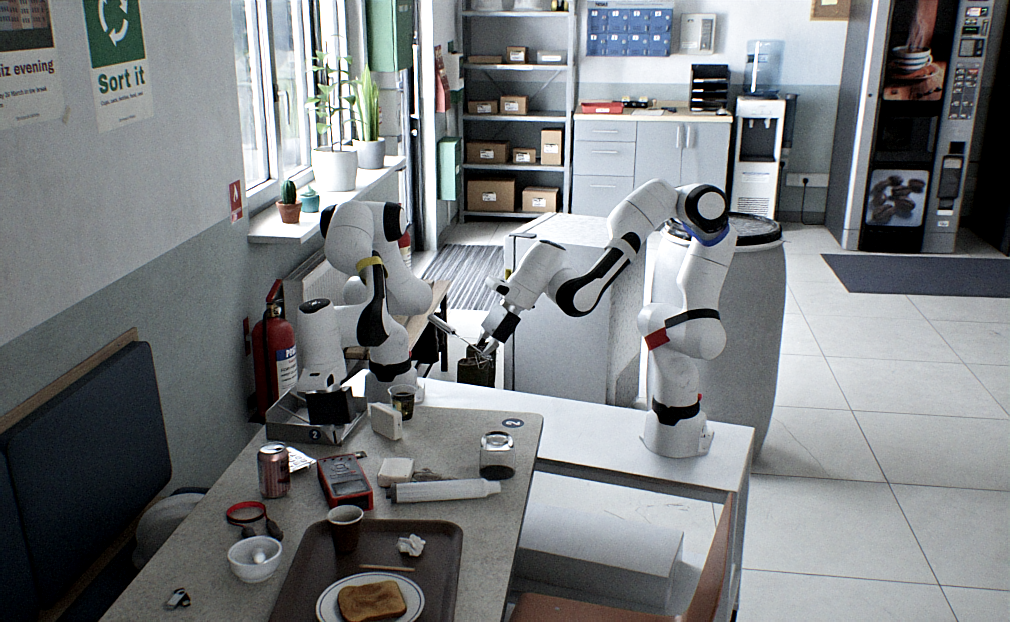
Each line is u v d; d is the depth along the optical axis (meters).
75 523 2.297
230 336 3.317
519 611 2.238
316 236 4.182
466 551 1.953
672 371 2.487
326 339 2.080
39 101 2.201
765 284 3.546
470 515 2.083
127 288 2.622
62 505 2.248
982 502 3.584
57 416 2.238
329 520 1.914
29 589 2.128
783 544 3.307
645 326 2.514
